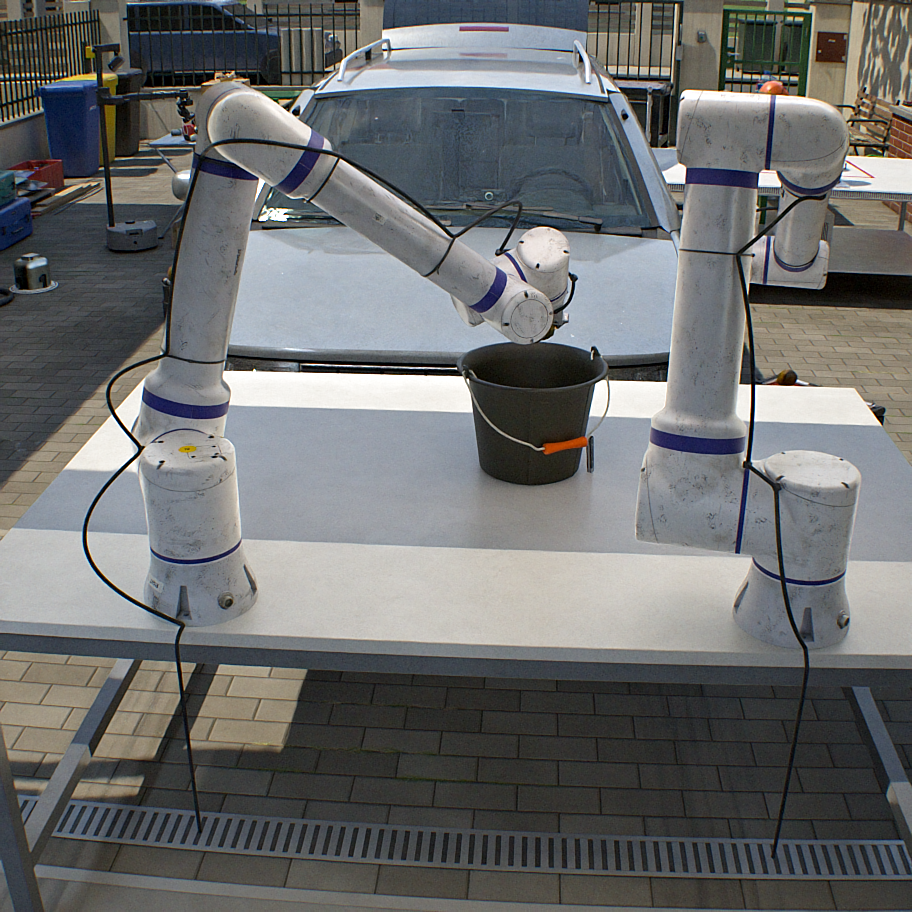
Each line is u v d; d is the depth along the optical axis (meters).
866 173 6.869
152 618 1.949
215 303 1.969
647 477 1.874
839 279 7.275
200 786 2.760
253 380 3.055
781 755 2.871
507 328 2.006
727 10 12.101
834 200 9.791
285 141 1.771
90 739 2.571
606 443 2.666
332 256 3.755
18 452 4.651
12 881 2.197
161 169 11.081
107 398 1.940
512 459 2.427
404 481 2.470
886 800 2.696
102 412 5.067
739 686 3.157
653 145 8.128
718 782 2.778
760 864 2.504
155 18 12.580
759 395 2.964
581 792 2.751
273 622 1.943
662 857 2.534
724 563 2.136
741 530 1.835
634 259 3.781
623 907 2.394
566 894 2.435
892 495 2.406
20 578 2.069
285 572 2.102
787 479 1.803
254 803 2.707
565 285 2.229
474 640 1.895
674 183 6.401
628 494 2.413
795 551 1.824
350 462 2.561
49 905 2.372
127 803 2.694
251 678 3.193
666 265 3.773
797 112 1.724
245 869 2.499
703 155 1.776
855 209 9.442
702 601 2.009
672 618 1.957
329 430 2.733
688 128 1.768
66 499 2.378
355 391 2.978
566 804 2.711
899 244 7.246
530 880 2.476
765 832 2.606
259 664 1.943
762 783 2.771
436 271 1.955
